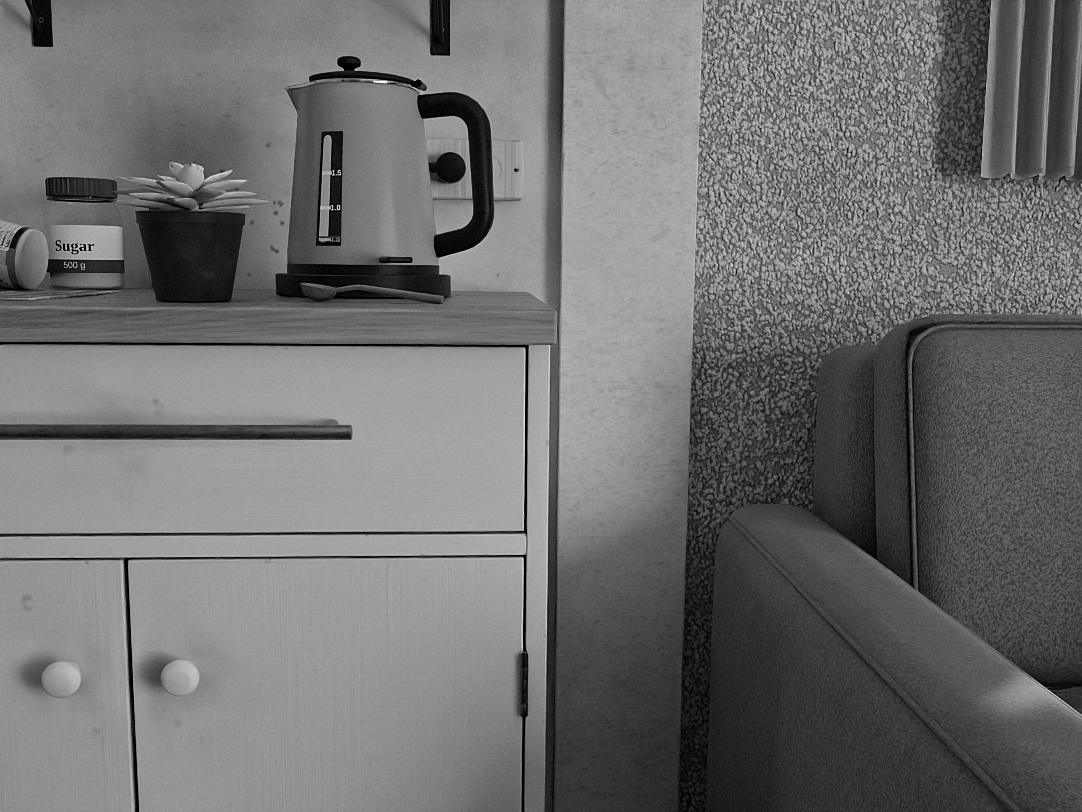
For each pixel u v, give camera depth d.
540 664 0.876
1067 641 1.073
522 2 1.282
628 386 1.333
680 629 1.382
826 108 1.320
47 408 0.823
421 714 0.876
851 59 1.312
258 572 0.851
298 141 1.040
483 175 1.052
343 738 0.875
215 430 0.790
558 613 1.369
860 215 1.341
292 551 0.850
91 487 0.833
